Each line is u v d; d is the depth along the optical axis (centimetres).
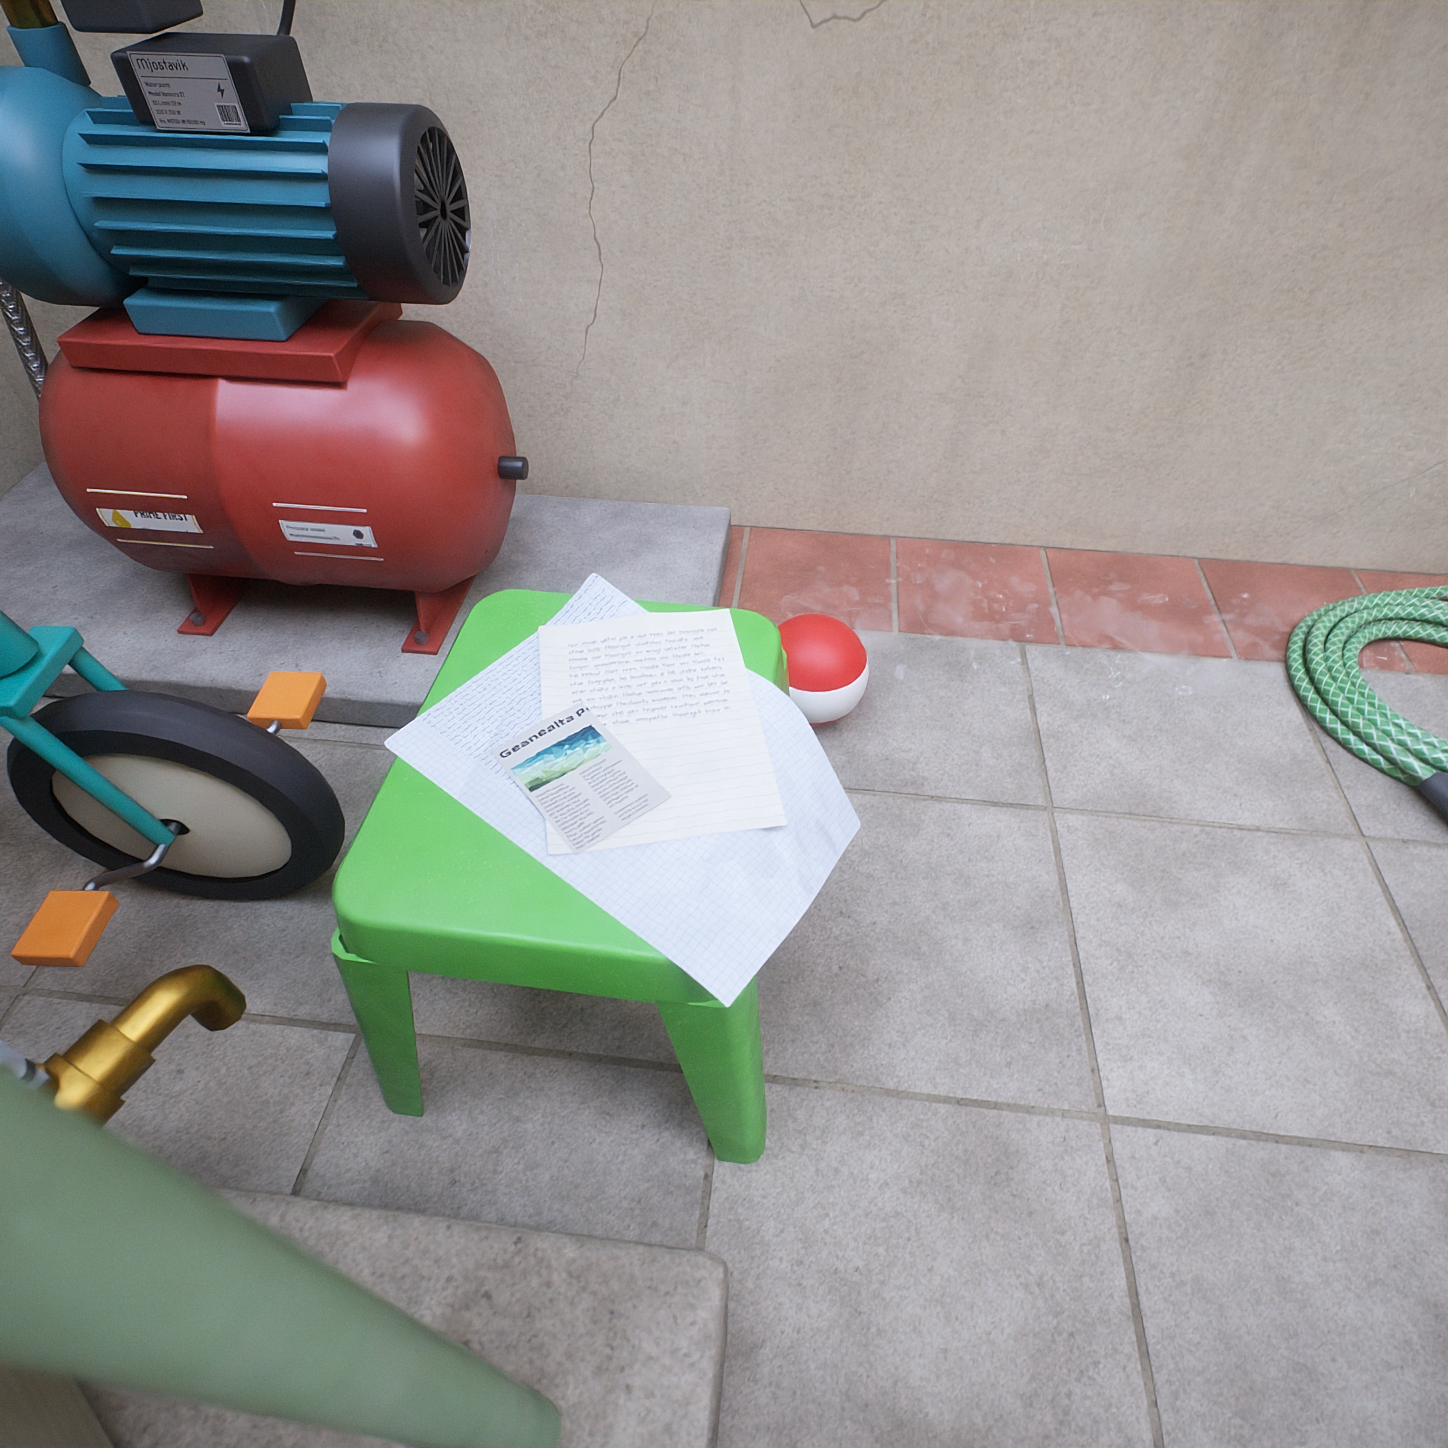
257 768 65.0
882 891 80.5
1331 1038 71.3
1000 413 103.7
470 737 58.6
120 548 87.2
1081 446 105.6
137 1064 41.9
